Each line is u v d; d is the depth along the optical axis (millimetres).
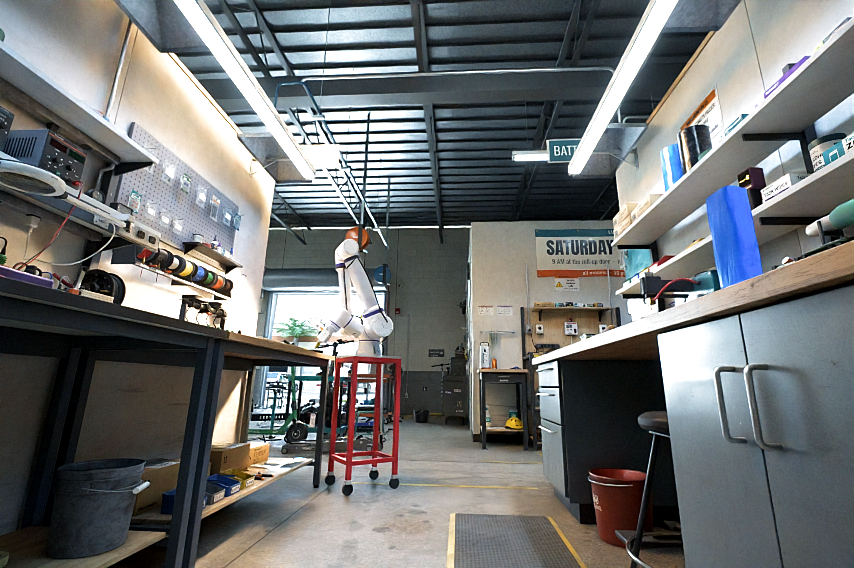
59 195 1174
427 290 10566
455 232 10919
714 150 1579
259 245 3202
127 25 1919
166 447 2176
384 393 9974
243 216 2964
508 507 2382
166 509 1578
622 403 2235
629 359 2237
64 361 1569
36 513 1444
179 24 1949
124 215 1424
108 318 1113
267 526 2003
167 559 1371
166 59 2178
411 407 9857
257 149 2952
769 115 1363
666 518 2091
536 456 4151
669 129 2447
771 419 730
